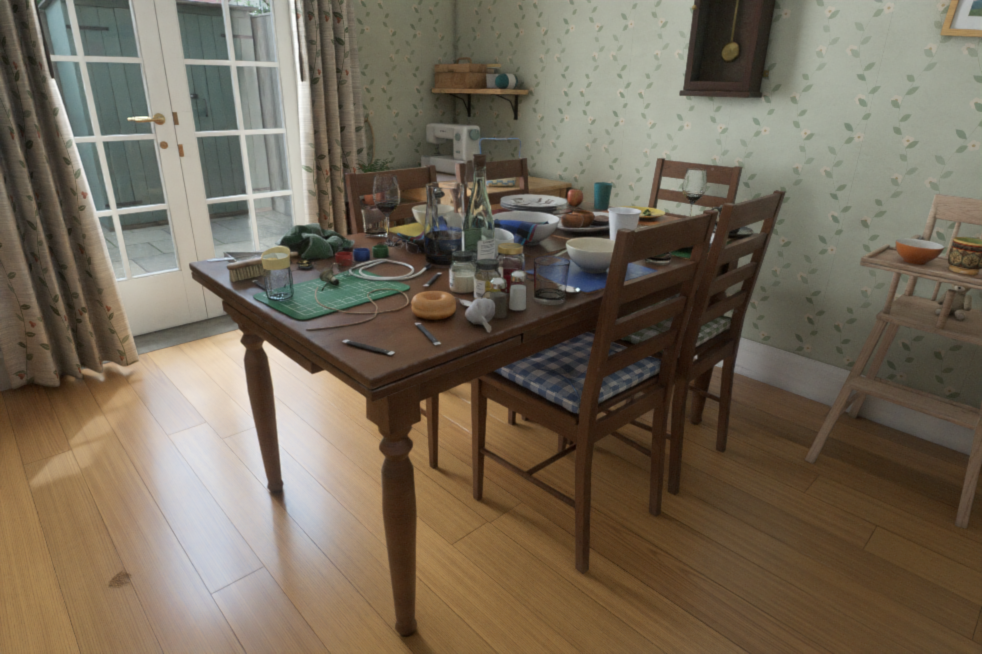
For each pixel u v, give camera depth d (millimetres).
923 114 1922
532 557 1578
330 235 1723
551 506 1774
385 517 1194
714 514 1749
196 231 2962
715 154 2482
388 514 1184
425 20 3269
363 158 3167
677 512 1756
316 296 1292
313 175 2906
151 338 2889
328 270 1375
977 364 1984
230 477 1876
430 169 2107
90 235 2312
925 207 1984
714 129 2457
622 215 1629
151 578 1479
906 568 1549
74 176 2217
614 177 2883
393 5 3107
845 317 2264
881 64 1971
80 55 2427
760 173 2365
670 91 2557
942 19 1821
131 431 2112
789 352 2458
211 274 1442
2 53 2047
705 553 1599
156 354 2725
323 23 2761
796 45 2148
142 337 2899
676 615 1405
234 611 1392
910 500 1816
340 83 2919
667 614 1407
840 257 2224
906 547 1623
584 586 1486
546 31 2957
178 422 2177
